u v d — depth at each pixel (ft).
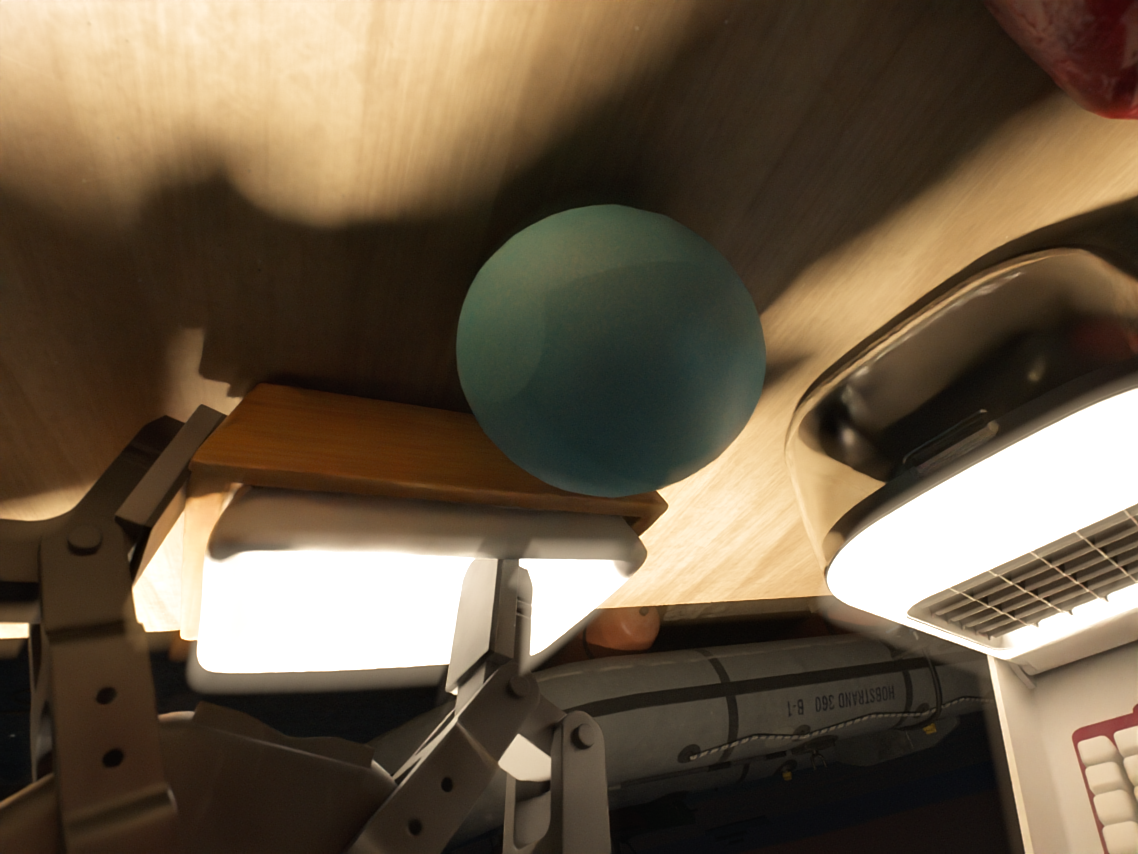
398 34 0.327
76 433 0.516
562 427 0.338
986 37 0.391
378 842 0.311
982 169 0.480
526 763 0.452
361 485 0.458
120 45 0.304
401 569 0.677
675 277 0.334
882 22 0.371
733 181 0.445
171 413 0.520
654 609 7.922
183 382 0.495
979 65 0.407
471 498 0.504
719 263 0.368
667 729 6.768
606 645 7.858
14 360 0.443
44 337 0.433
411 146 0.378
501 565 0.519
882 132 0.435
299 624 0.622
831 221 0.494
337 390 0.538
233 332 0.465
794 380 0.665
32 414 0.489
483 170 0.400
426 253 0.443
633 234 0.340
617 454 0.349
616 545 0.556
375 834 0.312
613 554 0.554
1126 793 0.651
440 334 0.510
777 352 0.620
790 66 0.383
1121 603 0.719
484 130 0.379
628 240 0.337
